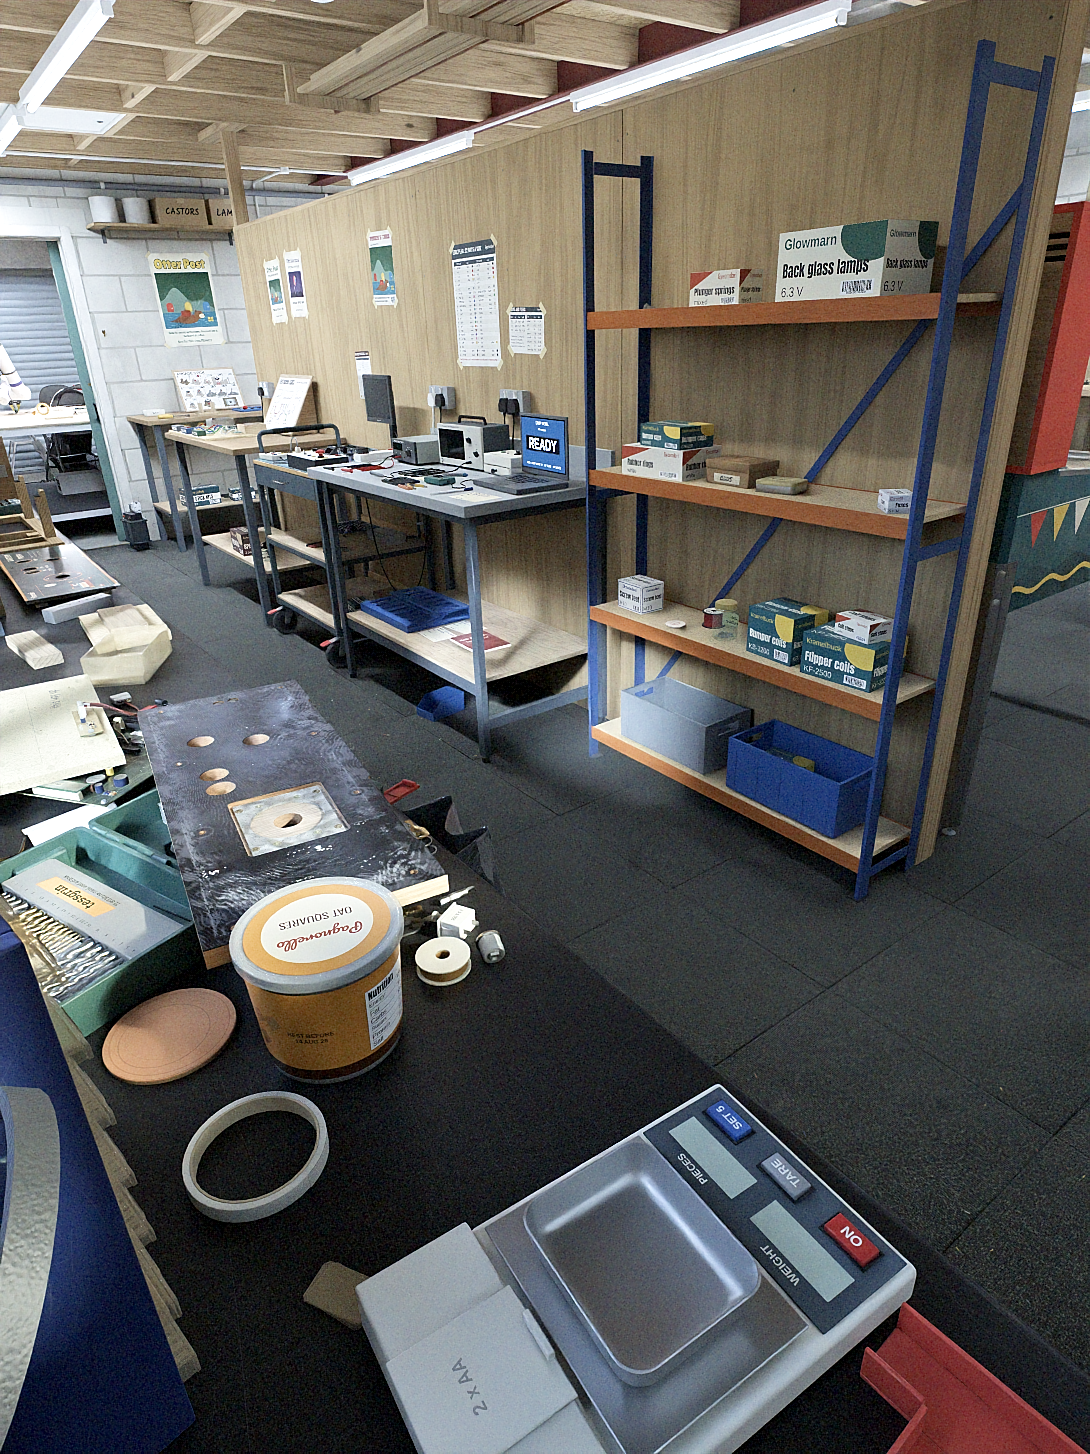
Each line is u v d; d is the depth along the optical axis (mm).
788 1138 553
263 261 4700
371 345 4003
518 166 2873
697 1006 1933
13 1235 188
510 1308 426
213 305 6362
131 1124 582
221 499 6526
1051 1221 1450
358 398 4255
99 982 656
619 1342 411
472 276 3240
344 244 3943
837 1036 1838
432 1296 435
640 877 2389
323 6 3070
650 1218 467
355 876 740
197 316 6324
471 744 3192
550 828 2639
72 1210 339
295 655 4154
